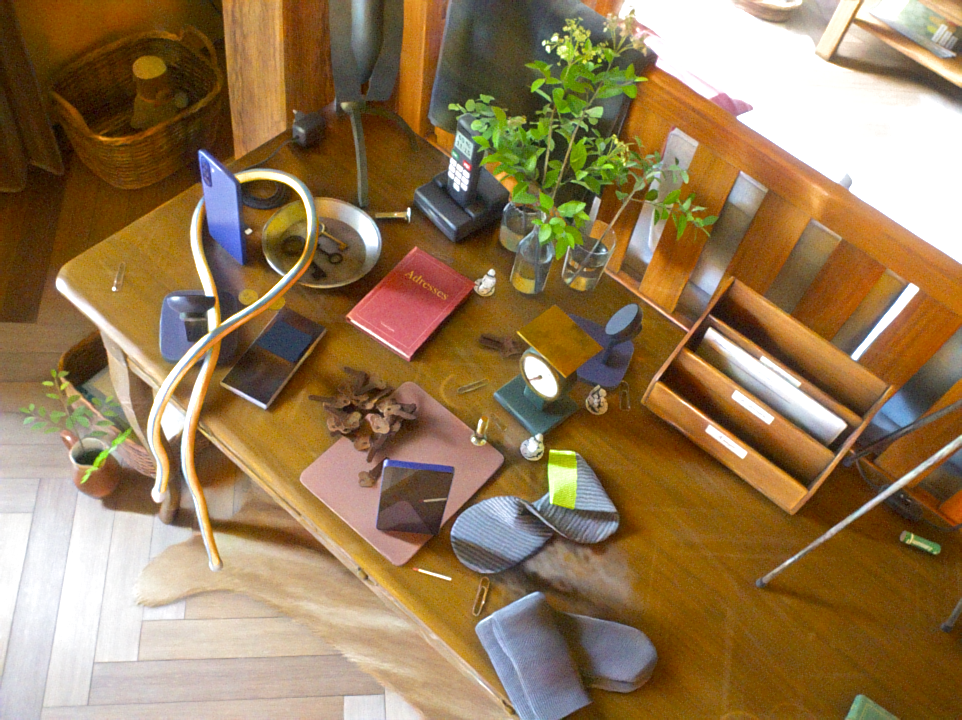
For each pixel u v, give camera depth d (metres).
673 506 1.228
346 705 1.779
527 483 1.214
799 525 1.240
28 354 2.086
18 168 2.261
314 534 1.305
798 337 1.244
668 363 1.255
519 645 1.056
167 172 2.410
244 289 1.315
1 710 1.687
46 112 2.201
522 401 1.267
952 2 2.763
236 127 2.009
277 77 1.793
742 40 3.107
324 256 1.363
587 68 1.089
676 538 1.203
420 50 1.832
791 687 1.117
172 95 2.589
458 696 1.807
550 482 1.204
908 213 2.142
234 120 1.997
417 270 1.361
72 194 2.348
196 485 1.272
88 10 2.326
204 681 1.765
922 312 1.452
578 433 1.267
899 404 1.728
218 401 1.213
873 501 1.029
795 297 1.682
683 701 1.089
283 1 1.657
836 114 2.973
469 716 1.791
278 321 1.283
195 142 2.405
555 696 1.053
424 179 1.482
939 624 1.191
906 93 3.087
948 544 1.258
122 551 1.876
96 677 1.741
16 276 2.192
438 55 1.879
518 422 1.263
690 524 1.217
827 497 1.270
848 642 1.160
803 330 1.231
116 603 1.819
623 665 1.085
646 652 1.098
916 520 1.266
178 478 1.786
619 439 1.272
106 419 1.882
